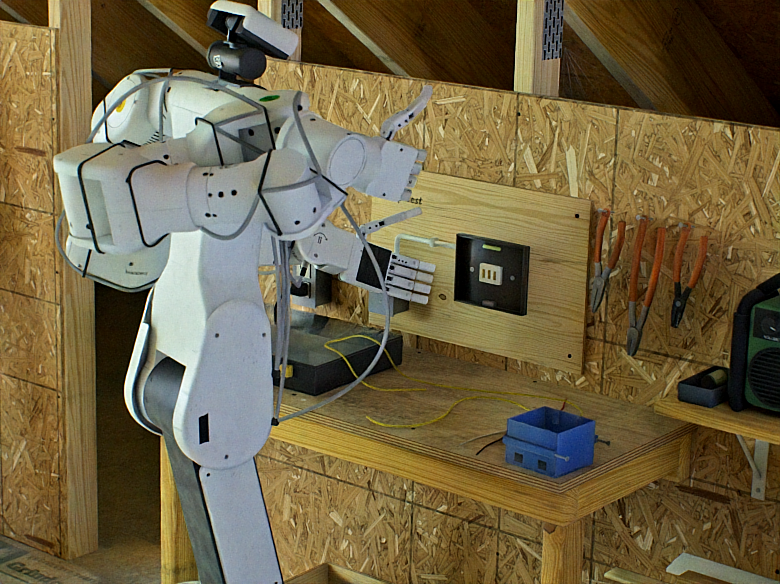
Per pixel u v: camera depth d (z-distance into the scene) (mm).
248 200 2348
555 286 3187
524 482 2791
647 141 3031
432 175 3314
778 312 2764
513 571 3377
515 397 3152
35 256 4078
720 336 3011
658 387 3105
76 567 4181
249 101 2473
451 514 3447
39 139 3997
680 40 3545
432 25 3922
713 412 2846
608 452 2892
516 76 3186
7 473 4285
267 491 3748
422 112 3317
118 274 3069
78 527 4217
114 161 2388
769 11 3481
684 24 3546
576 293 3161
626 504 3190
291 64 3495
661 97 3527
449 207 3302
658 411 2887
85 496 4216
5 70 4027
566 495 2787
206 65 5143
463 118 3261
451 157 3294
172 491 3347
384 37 3801
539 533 3323
